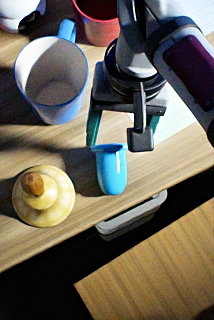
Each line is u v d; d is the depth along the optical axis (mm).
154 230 1723
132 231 1723
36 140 985
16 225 967
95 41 984
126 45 702
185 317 1078
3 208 971
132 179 975
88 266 1711
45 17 1011
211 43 1003
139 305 1081
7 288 1524
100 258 1714
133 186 974
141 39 671
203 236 1096
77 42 1005
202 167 978
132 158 980
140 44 676
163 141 983
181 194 1735
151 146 726
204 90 595
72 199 965
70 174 977
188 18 648
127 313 1080
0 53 1004
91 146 903
